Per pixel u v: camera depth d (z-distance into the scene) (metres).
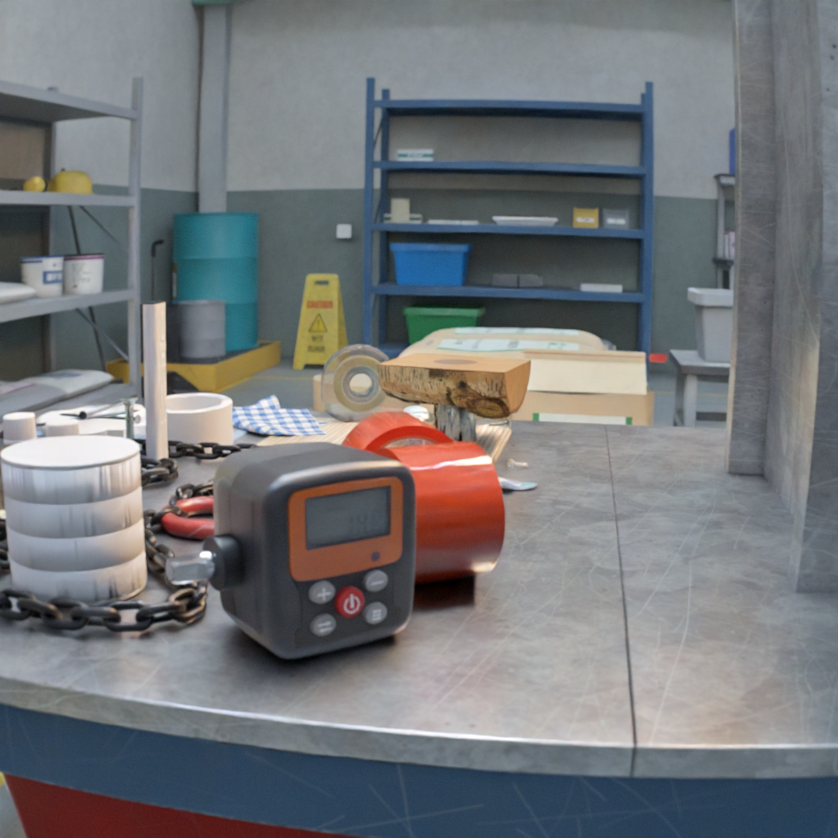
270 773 0.557
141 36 5.769
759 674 0.553
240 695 0.530
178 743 0.564
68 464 0.626
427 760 0.495
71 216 5.029
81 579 0.640
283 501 0.550
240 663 0.572
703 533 0.841
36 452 0.659
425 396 1.153
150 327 1.025
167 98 6.294
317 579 0.572
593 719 0.506
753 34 0.966
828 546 0.678
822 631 0.613
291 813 0.561
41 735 0.581
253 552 0.563
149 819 0.889
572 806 0.531
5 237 4.509
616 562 0.766
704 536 0.832
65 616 0.629
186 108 6.637
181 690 0.532
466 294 6.264
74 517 0.631
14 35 4.316
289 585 0.561
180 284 6.260
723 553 0.784
